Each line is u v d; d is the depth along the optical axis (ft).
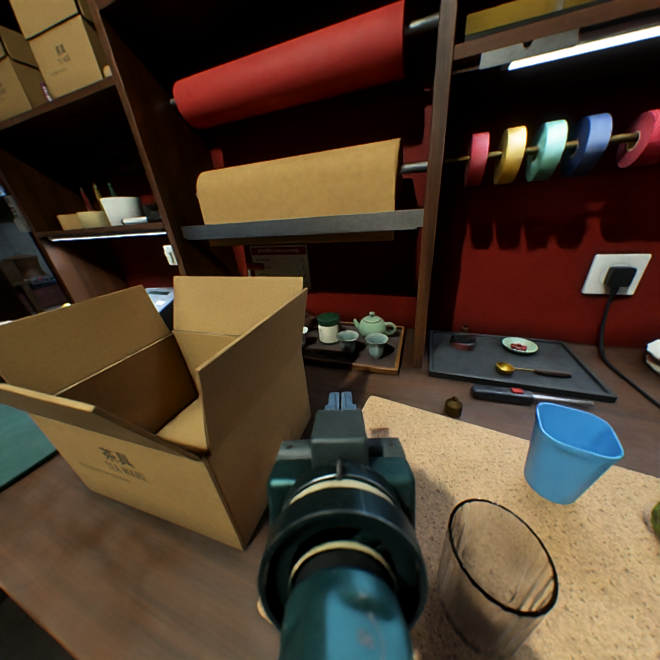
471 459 1.099
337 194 1.628
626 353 1.751
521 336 2.049
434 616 0.687
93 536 0.937
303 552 0.434
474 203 1.777
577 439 0.930
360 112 1.779
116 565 0.851
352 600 0.253
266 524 0.933
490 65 1.026
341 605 0.248
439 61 1.075
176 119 1.972
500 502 0.935
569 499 0.877
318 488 0.364
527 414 1.319
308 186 1.673
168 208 1.971
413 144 1.753
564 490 0.863
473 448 1.148
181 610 0.741
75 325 1.064
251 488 0.879
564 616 0.671
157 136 1.849
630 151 1.182
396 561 0.331
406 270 2.142
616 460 0.737
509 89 1.377
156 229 2.108
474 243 1.882
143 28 1.630
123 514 1.001
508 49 0.991
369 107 1.749
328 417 0.500
